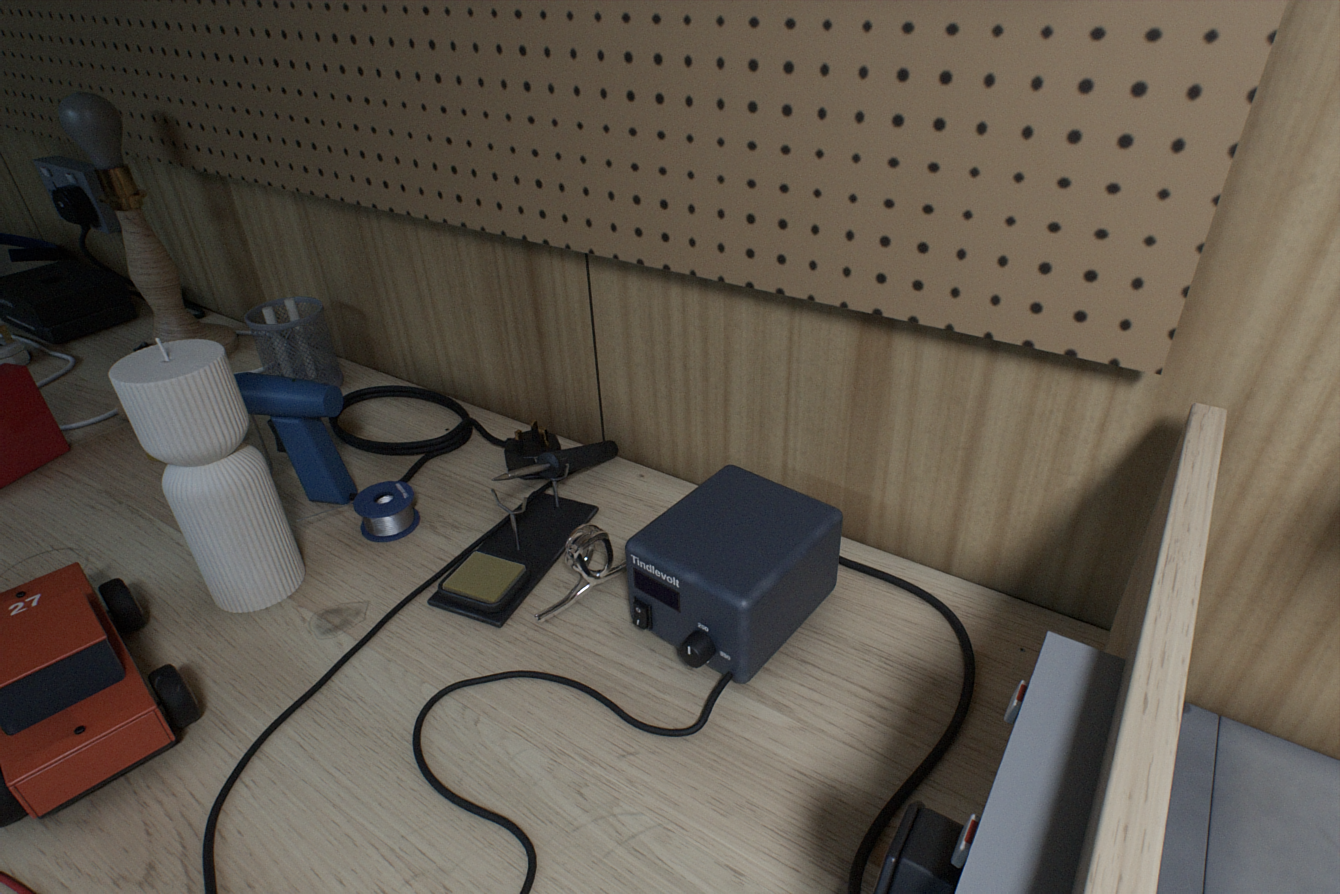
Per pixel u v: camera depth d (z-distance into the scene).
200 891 0.448
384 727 0.538
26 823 0.487
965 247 0.502
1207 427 0.442
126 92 0.963
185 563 0.686
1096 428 0.536
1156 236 0.442
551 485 0.752
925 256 0.519
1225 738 0.562
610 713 0.544
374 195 0.798
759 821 0.475
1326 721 0.544
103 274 1.116
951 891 0.287
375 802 0.491
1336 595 0.503
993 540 0.621
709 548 0.557
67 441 0.860
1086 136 0.438
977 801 0.482
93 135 0.876
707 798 0.488
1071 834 0.279
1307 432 0.470
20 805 0.475
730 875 0.448
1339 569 0.495
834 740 0.521
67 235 1.322
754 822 0.474
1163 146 0.421
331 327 1.007
